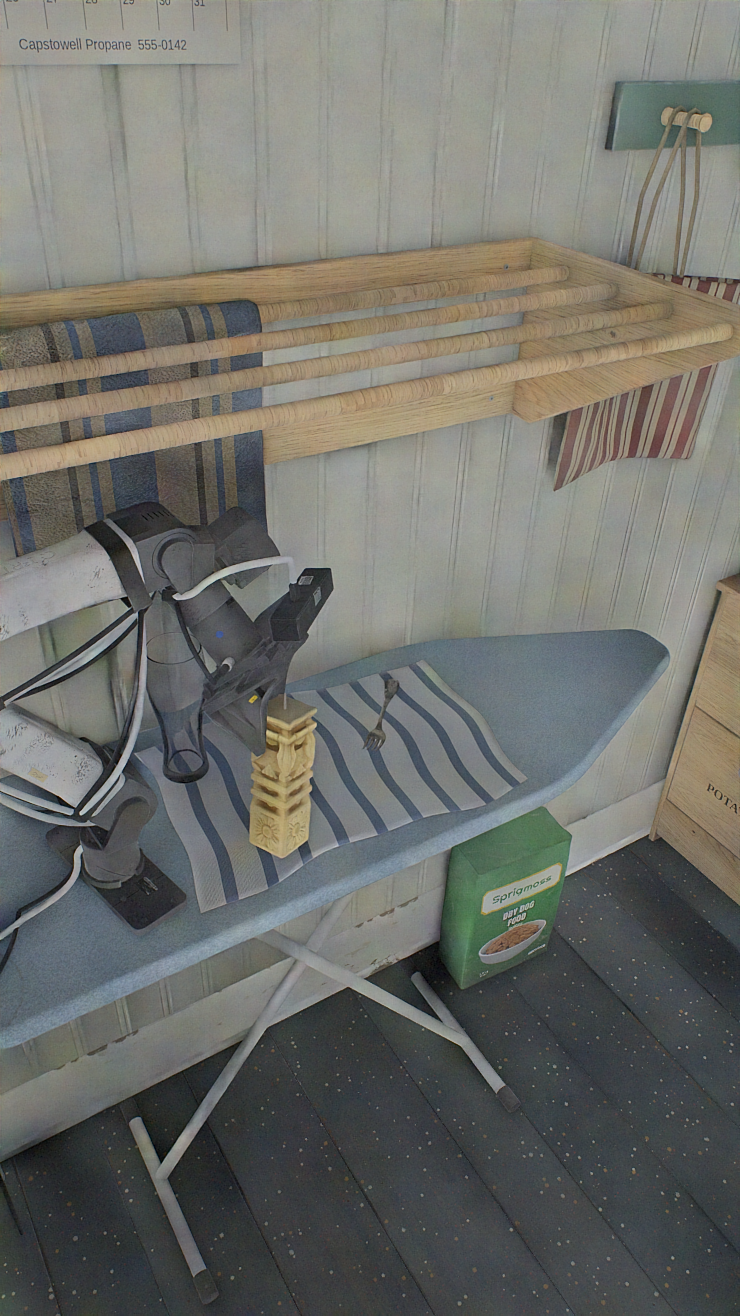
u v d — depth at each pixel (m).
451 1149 1.741
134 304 1.026
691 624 2.026
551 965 2.076
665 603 1.930
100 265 1.005
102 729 1.331
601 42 1.182
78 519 1.023
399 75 1.069
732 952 2.121
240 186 1.040
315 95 1.031
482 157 1.179
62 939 1.028
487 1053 1.899
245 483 1.099
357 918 1.933
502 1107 1.810
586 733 1.345
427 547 1.484
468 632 1.646
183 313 0.976
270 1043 1.900
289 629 0.896
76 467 0.991
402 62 1.063
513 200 1.235
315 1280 1.558
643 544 1.783
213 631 0.957
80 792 0.981
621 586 1.817
